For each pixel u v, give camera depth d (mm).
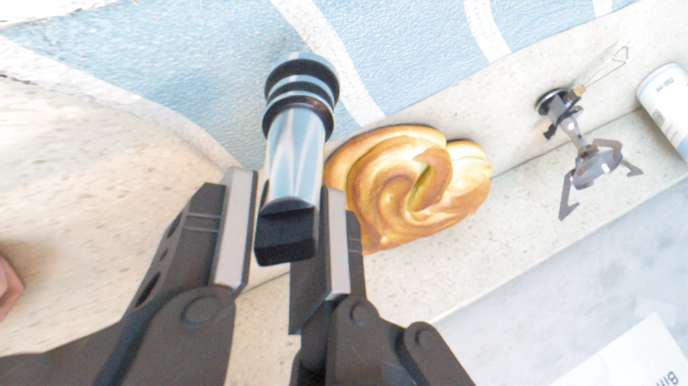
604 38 456
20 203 259
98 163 258
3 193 251
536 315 481
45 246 284
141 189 283
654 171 580
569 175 454
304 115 167
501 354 454
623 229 550
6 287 262
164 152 273
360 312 128
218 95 260
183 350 100
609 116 598
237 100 270
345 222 148
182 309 104
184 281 112
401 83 338
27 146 238
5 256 276
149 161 272
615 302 503
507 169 545
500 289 488
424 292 456
